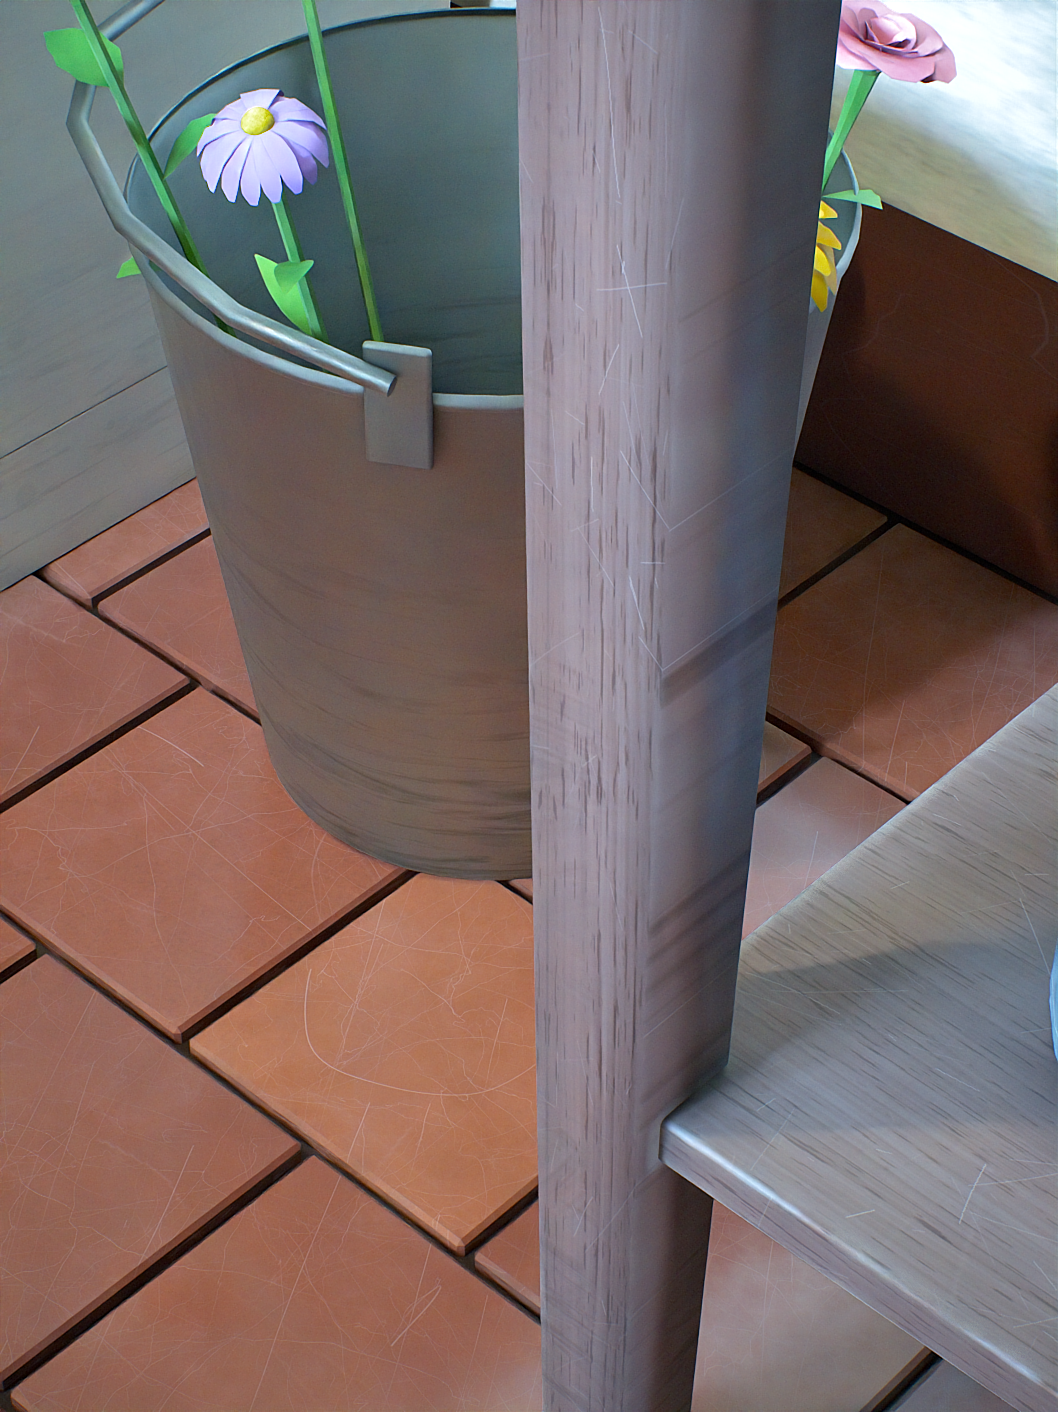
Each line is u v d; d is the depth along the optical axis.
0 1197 1.101
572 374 0.688
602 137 0.641
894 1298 0.806
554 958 0.821
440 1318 1.063
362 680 1.149
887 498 1.418
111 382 1.358
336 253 1.262
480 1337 1.057
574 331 0.680
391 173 1.256
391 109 1.242
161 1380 1.041
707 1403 1.036
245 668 1.329
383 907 1.217
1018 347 1.313
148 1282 1.075
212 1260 1.081
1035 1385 0.780
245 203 1.218
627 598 0.717
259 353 1.039
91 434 1.363
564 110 0.645
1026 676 1.330
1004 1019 0.875
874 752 1.291
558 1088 0.855
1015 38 1.231
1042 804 0.944
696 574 0.712
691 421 0.677
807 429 1.433
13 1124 1.128
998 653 1.342
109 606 1.360
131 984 1.184
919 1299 0.799
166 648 1.340
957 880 0.918
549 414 0.702
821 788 1.274
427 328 1.299
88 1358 1.048
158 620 1.353
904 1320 0.808
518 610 1.103
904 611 1.364
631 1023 0.811
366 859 1.238
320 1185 1.107
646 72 0.622
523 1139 1.126
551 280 0.677
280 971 1.200
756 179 0.649
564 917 0.807
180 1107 1.135
